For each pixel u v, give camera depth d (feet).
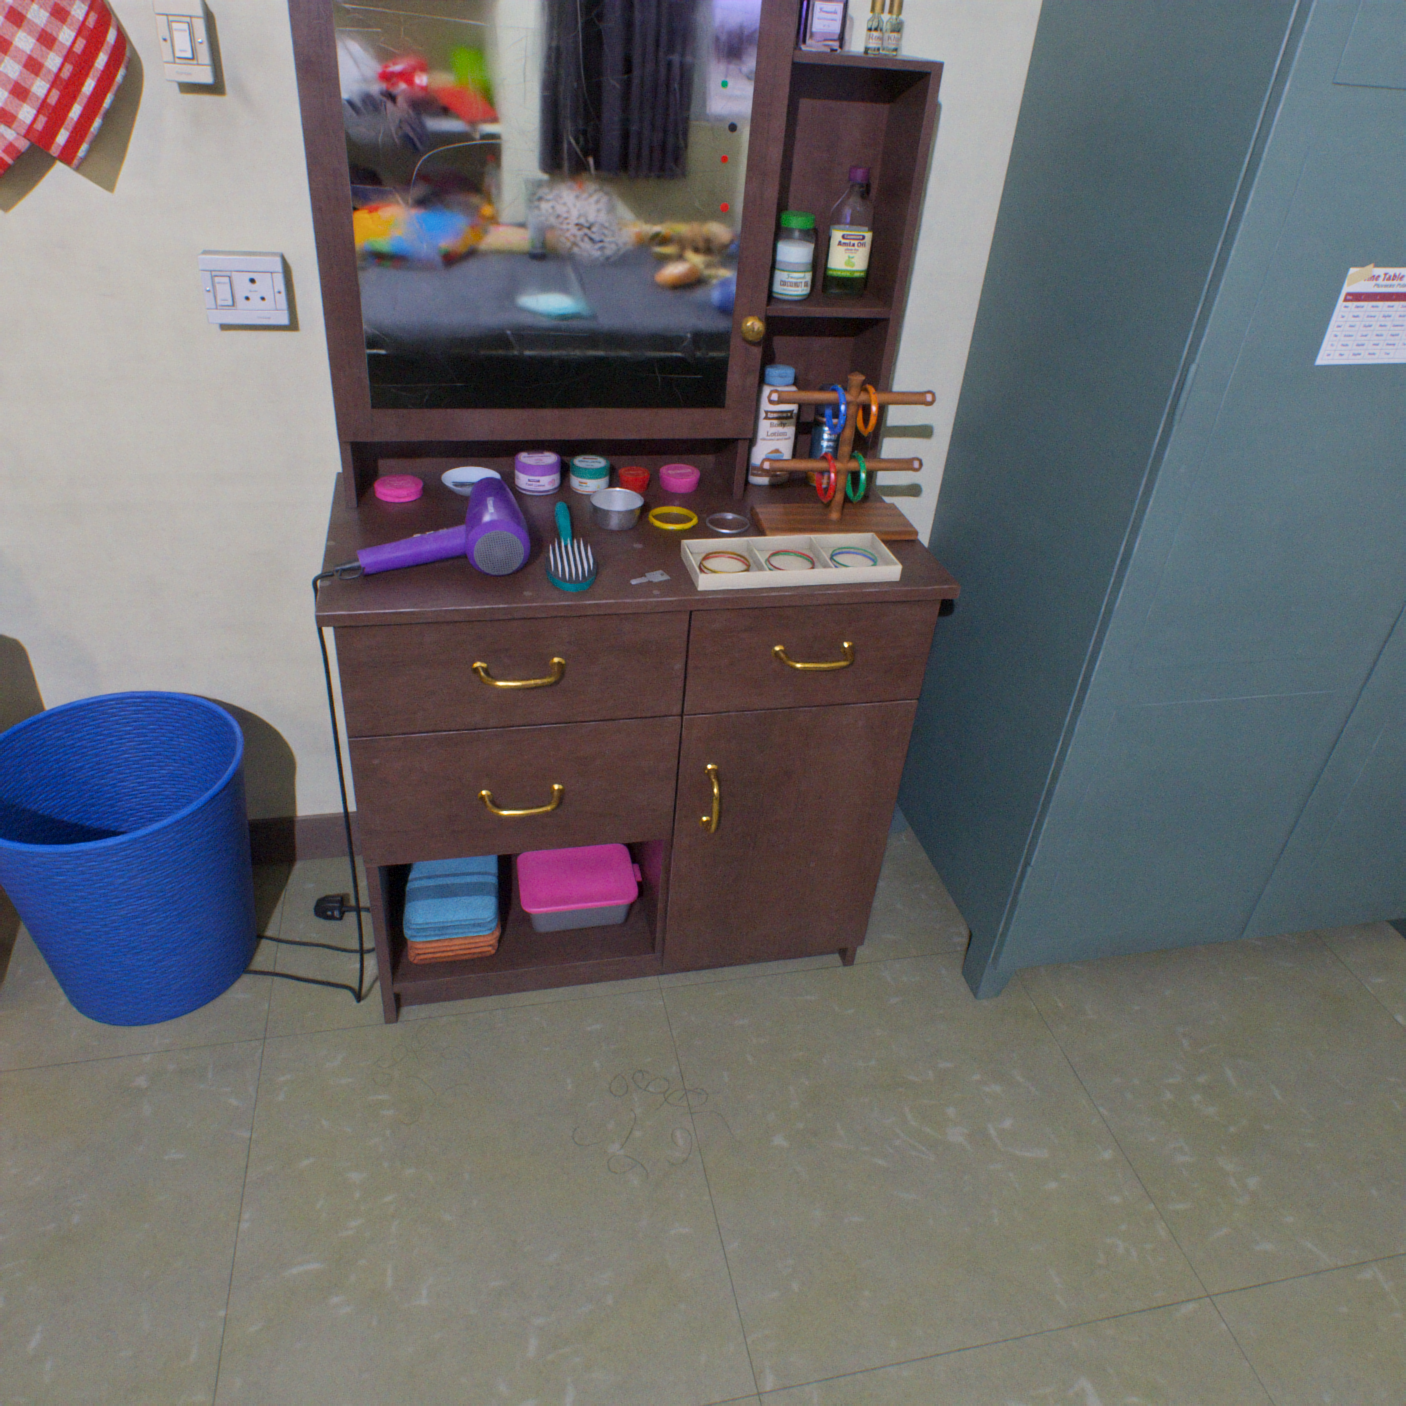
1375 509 4.384
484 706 4.413
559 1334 4.228
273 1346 4.116
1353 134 3.490
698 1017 5.588
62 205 4.317
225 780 4.887
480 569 4.242
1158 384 4.030
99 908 4.715
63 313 4.529
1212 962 6.191
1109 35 4.196
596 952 5.538
